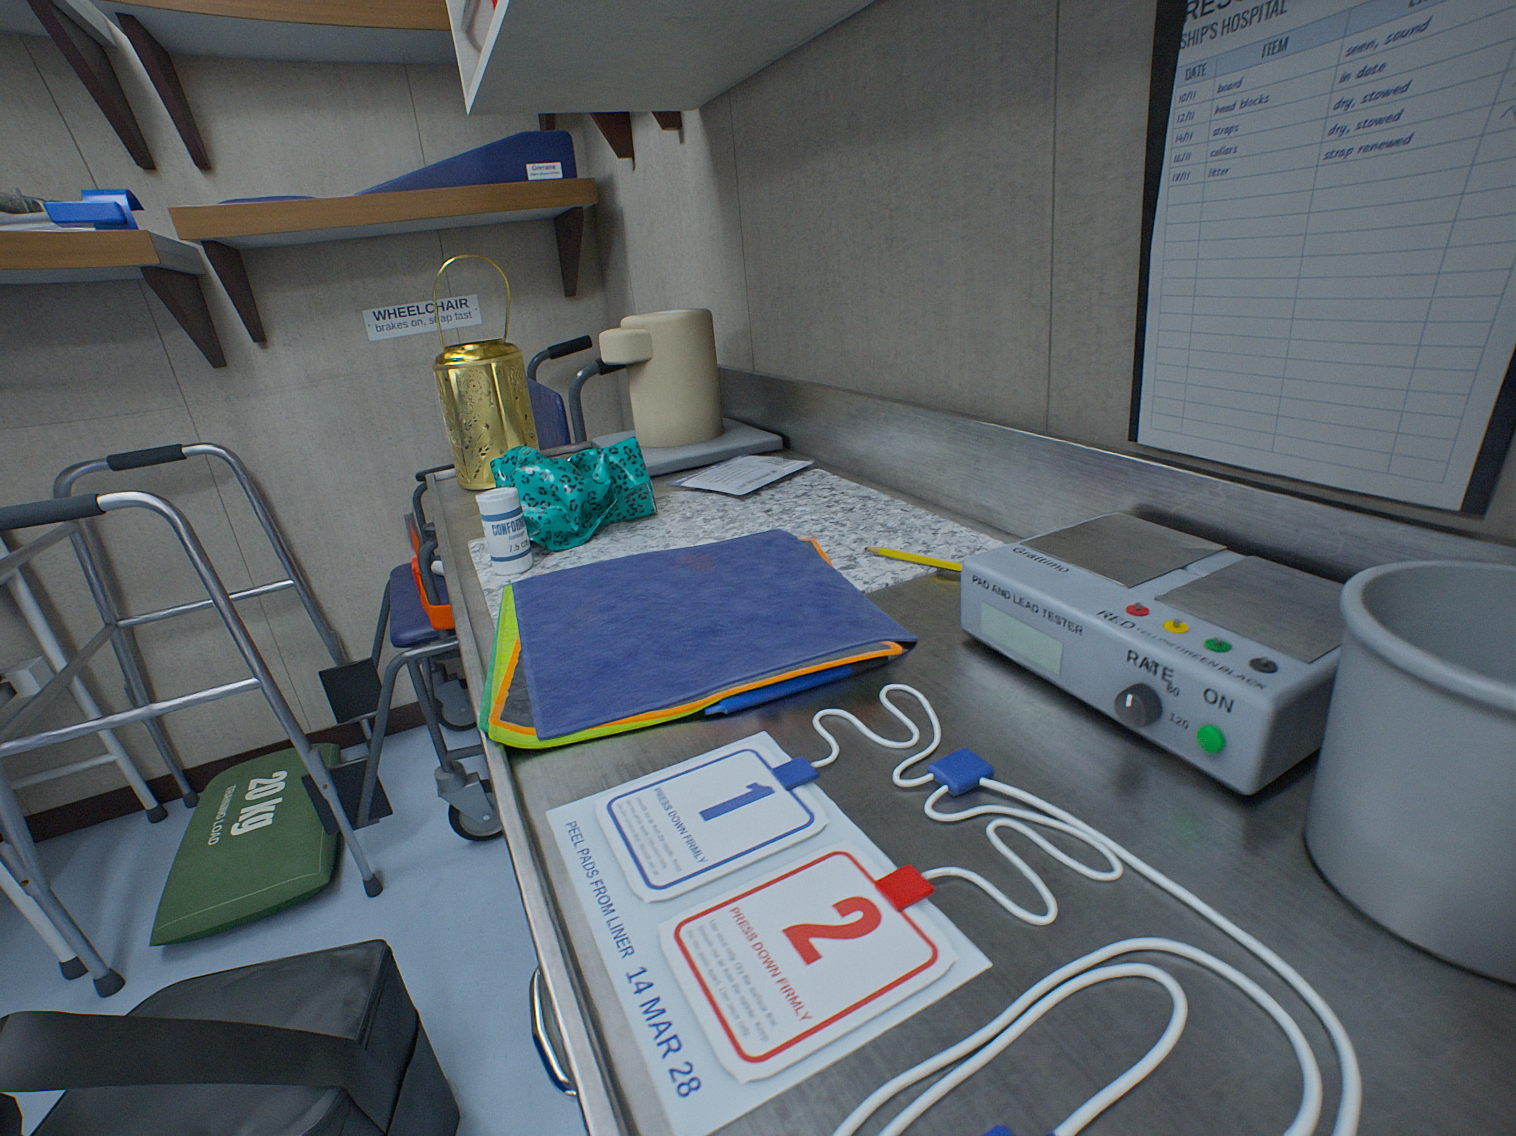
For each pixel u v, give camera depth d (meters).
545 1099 0.965
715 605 0.559
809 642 0.500
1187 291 0.461
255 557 1.583
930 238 0.696
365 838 1.495
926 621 0.531
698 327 0.985
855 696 0.449
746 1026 0.248
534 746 0.416
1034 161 0.559
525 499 0.747
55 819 1.546
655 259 1.392
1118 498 0.551
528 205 1.388
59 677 1.201
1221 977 0.249
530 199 1.386
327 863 1.343
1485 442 0.340
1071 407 0.599
